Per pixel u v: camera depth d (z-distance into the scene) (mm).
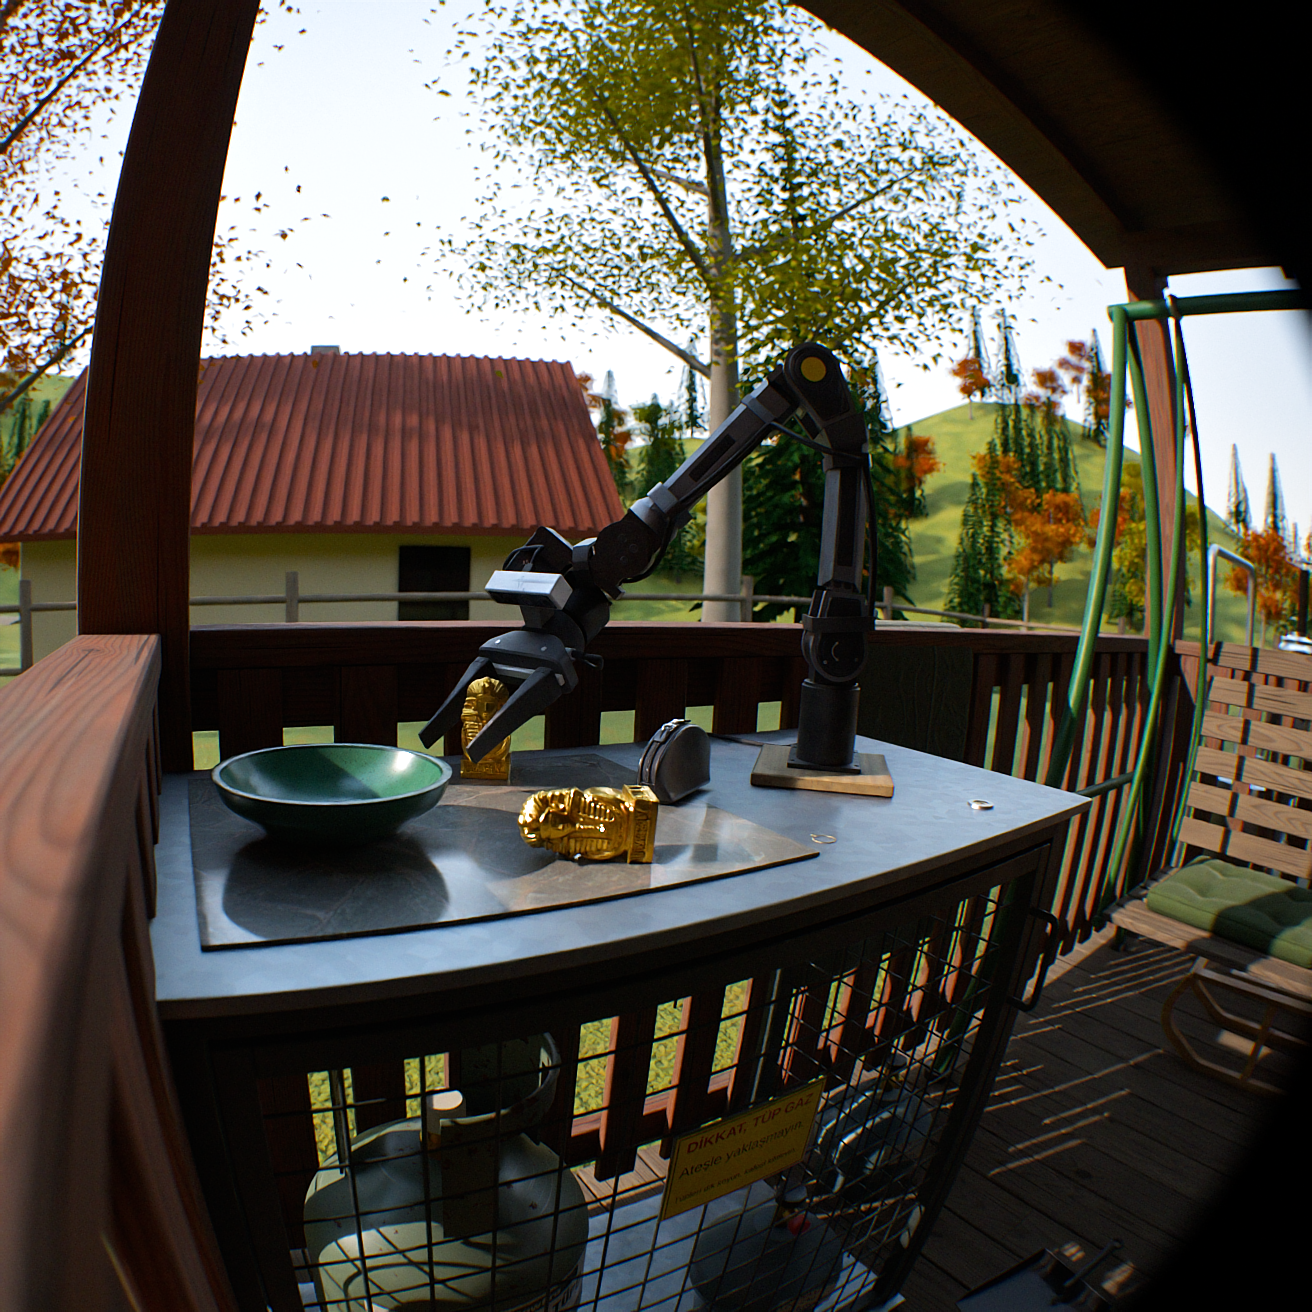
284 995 359
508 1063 748
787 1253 773
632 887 500
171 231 677
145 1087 220
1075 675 1332
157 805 588
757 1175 578
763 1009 1182
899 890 572
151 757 545
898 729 1198
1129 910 1148
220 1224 384
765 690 1103
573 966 452
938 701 1236
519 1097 742
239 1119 381
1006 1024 719
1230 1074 1020
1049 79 1247
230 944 397
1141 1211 788
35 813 182
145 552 726
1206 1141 880
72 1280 62
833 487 749
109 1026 147
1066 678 1462
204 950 392
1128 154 1372
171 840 556
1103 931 1921
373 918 443
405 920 443
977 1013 1609
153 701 538
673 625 1009
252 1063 381
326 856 539
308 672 849
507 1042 746
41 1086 80
